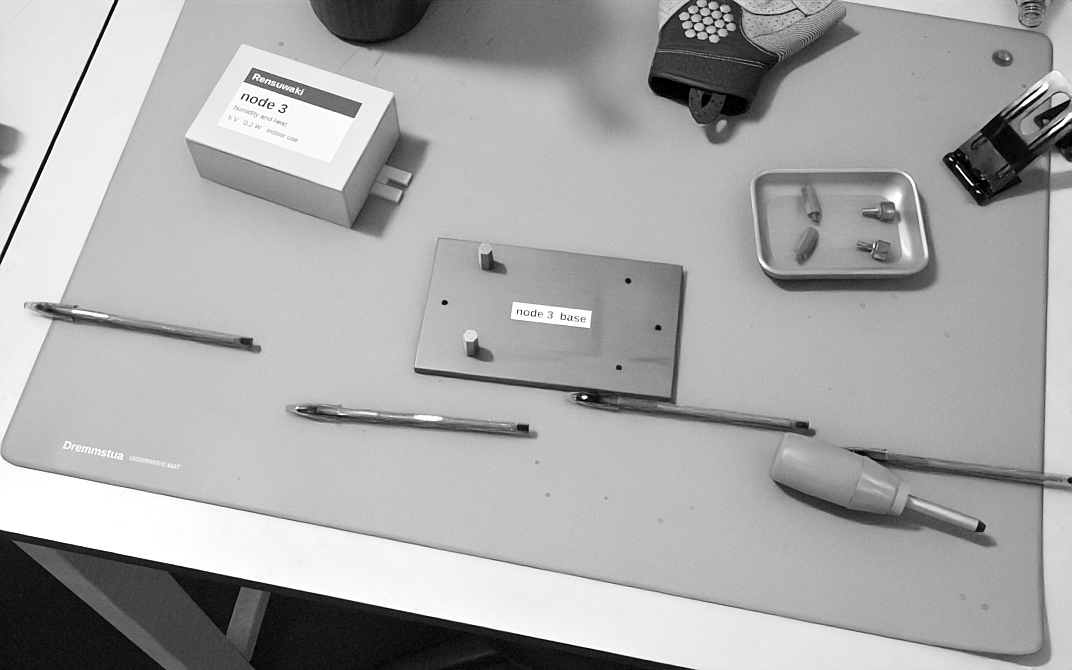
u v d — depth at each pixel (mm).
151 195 843
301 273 817
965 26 912
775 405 778
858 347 797
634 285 807
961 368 790
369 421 772
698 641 716
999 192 846
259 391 780
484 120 872
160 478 754
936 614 721
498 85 886
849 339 799
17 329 800
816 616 720
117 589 1037
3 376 786
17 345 795
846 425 773
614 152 861
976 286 817
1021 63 897
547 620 720
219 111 818
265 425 770
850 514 748
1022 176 855
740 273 820
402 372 787
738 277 818
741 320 804
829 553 737
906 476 758
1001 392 783
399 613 727
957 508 750
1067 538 744
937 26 912
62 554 918
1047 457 767
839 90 886
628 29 909
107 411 774
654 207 842
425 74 889
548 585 729
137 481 754
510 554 735
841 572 732
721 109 851
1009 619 716
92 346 793
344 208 810
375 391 781
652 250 827
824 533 742
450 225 834
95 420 771
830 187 842
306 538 741
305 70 833
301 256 823
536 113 875
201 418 772
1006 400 781
